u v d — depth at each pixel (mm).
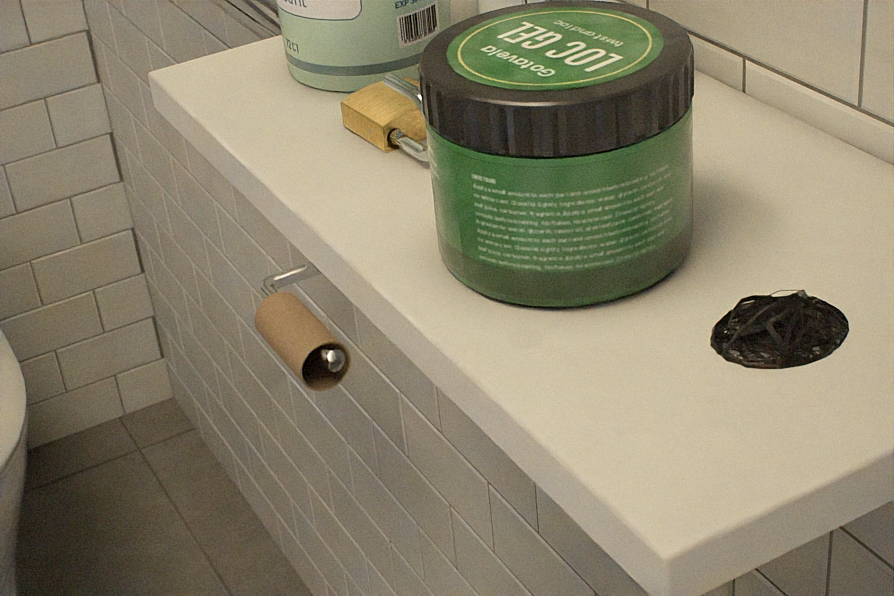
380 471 1378
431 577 1343
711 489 425
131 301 2113
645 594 941
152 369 2180
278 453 1725
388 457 1341
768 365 474
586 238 499
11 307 2024
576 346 497
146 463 2079
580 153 482
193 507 1979
